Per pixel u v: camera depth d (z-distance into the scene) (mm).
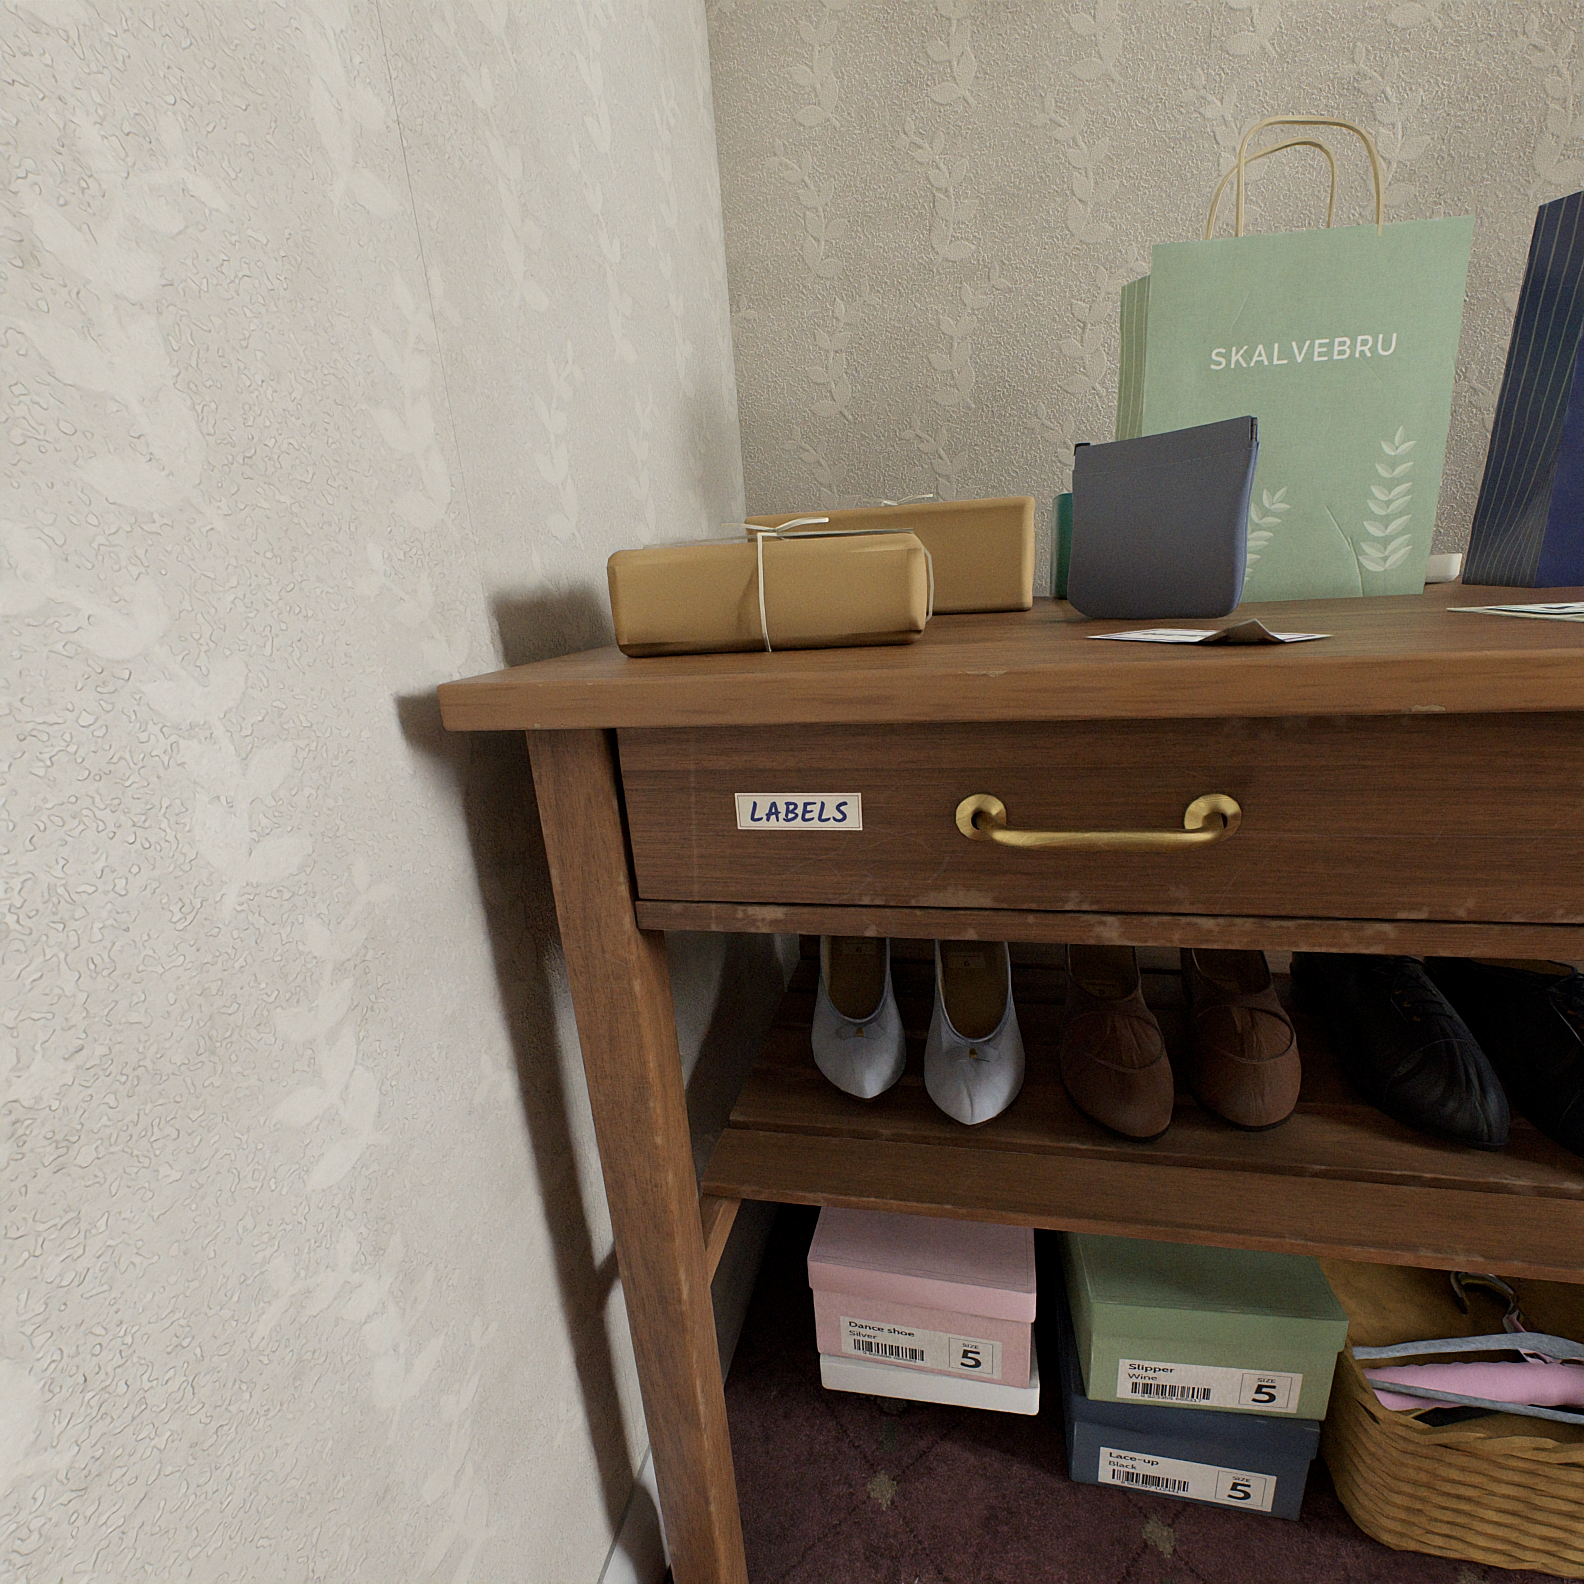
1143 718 293
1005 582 591
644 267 617
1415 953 329
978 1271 631
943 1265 638
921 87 742
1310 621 400
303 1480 305
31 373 217
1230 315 516
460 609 397
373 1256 341
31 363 217
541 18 470
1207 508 414
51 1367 222
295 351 301
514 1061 445
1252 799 320
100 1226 234
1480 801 305
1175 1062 679
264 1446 288
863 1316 659
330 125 317
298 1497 303
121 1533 240
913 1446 708
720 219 800
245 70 280
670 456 670
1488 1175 541
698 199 736
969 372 807
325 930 315
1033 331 786
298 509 302
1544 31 653
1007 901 354
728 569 386
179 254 257
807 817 358
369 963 338
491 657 423
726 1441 544
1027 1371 638
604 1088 425
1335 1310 583
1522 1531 584
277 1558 294
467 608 403
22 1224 215
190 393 260
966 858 351
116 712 238
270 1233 291
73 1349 227
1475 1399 658
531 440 460
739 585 387
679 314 690
